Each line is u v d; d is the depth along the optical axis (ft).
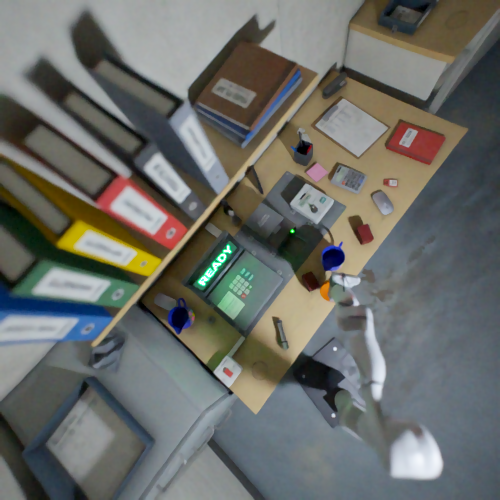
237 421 6.225
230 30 3.048
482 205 6.524
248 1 3.032
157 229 2.413
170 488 4.374
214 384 4.083
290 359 4.104
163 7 2.415
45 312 2.023
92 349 3.553
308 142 4.637
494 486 5.358
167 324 4.562
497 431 5.493
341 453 5.753
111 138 1.967
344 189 4.642
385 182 4.554
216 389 3.982
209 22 2.806
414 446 2.024
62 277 1.938
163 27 2.494
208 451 5.761
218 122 2.980
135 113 2.289
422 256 6.452
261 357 4.180
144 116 2.187
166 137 2.284
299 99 3.000
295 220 4.638
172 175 2.175
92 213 2.425
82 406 3.478
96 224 2.112
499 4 4.401
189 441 3.452
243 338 4.244
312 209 4.414
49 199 1.984
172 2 2.450
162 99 1.980
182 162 2.673
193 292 4.628
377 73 5.275
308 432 5.940
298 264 4.435
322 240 4.480
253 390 4.084
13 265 1.825
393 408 5.796
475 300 6.050
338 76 5.006
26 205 1.936
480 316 5.961
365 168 4.675
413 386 5.835
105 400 3.290
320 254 4.427
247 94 2.861
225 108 2.864
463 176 6.766
